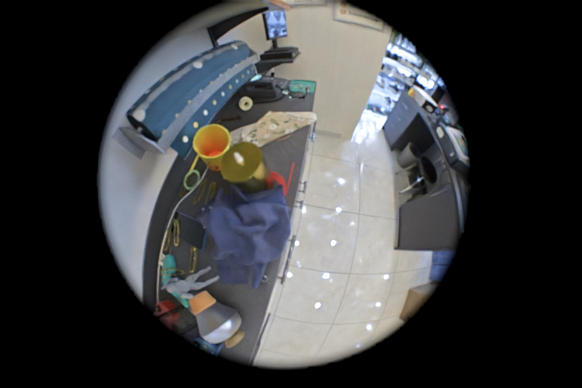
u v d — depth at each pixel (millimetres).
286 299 799
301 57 697
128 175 154
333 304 721
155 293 163
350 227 1017
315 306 737
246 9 124
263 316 168
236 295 193
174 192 312
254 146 190
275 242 209
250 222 226
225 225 209
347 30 378
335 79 802
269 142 355
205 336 74
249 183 185
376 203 1069
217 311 130
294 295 811
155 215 238
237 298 190
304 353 447
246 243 205
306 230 1060
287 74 877
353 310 648
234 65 291
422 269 617
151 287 158
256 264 207
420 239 544
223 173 177
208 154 314
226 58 243
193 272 216
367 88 755
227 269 220
